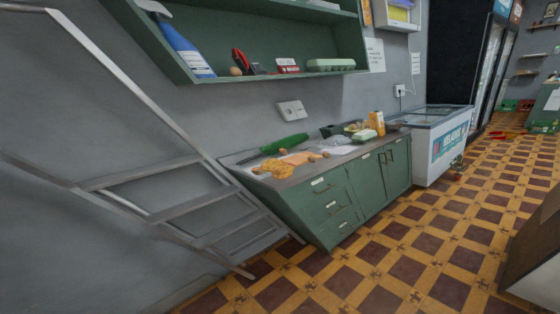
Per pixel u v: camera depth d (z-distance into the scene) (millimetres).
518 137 3259
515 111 4964
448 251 1325
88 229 758
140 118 747
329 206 1105
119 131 721
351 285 1158
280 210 1109
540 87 4599
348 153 1064
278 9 828
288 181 817
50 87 590
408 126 1548
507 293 1055
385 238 1469
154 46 618
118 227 819
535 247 806
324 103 1337
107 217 784
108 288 871
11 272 666
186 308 1104
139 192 825
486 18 1614
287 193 854
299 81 1149
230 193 992
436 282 1138
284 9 834
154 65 722
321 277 1218
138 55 686
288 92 1126
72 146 659
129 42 662
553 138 3103
